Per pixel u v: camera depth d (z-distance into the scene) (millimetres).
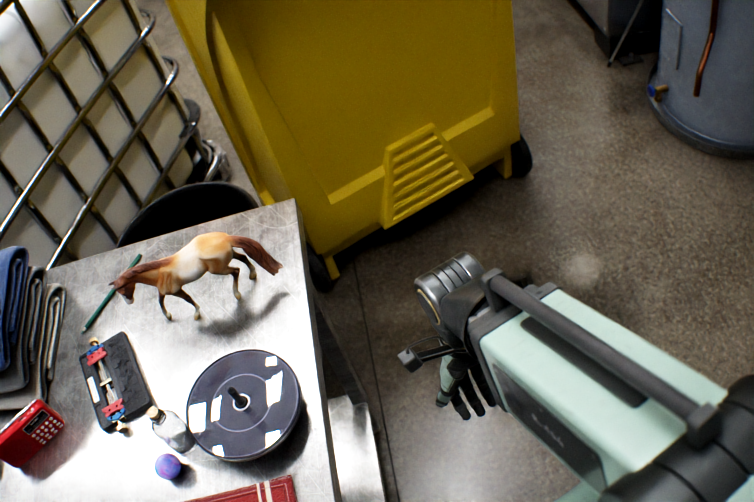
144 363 950
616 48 2380
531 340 524
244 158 2134
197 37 1586
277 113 1511
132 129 1965
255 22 1340
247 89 1424
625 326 1784
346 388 1534
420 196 1930
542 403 476
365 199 1863
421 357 733
